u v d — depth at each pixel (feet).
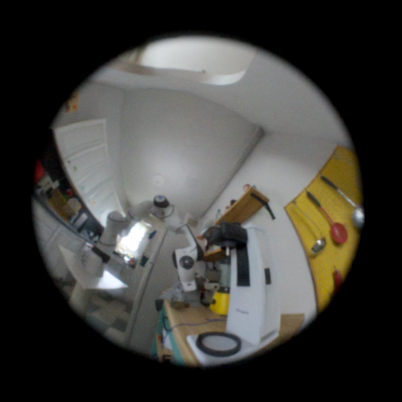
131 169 5.536
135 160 4.987
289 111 0.695
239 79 0.661
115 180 5.453
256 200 1.958
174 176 5.490
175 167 5.049
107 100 1.297
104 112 1.676
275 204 1.671
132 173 5.781
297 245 0.831
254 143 3.326
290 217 1.132
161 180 5.534
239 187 3.727
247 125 2.844
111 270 3.165
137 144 4.192
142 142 4.102
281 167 1.711
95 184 2.949
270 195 1.915
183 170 5.113
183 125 3.374
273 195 1.812
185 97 2.367
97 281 0.449
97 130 1.673
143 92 1.994
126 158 4.916
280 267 0.921
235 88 1.030
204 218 6.907
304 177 1.013
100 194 3.543
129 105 2.406
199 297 1.326
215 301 0.986
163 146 4.229
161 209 1.899
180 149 4.266
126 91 1.697
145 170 5.463
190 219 7.377
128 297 2.594
